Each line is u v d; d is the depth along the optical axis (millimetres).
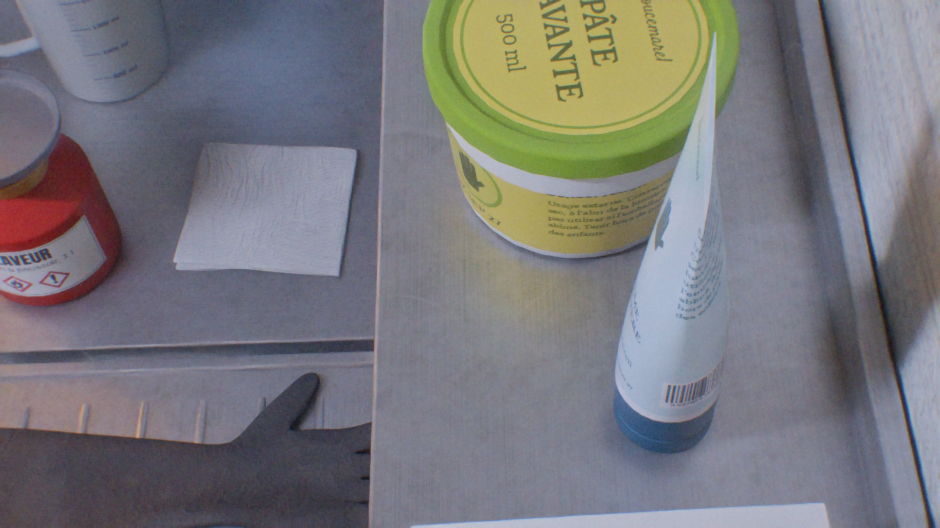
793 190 534
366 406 1161
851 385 475
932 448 427
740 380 490
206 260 1243
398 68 577
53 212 1149
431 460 478
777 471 470
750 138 549
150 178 1304
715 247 372
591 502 467
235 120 1339
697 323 389
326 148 1307
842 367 486
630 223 500
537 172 461
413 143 555
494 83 471
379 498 471
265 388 1175
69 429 1163
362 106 1342
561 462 475
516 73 473
